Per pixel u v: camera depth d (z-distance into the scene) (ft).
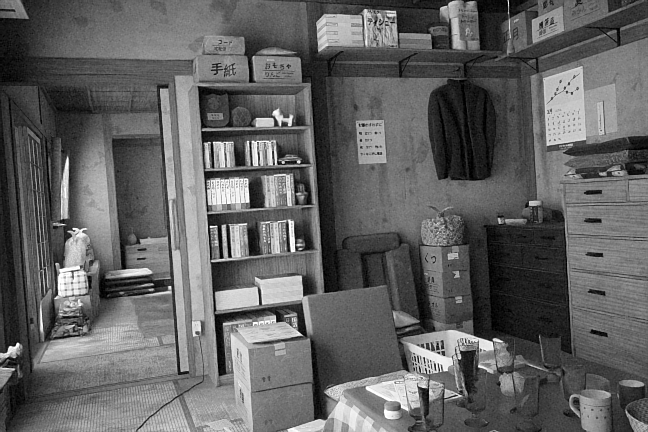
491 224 14.225
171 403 10.503
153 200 28.350
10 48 10.926
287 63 11.835
